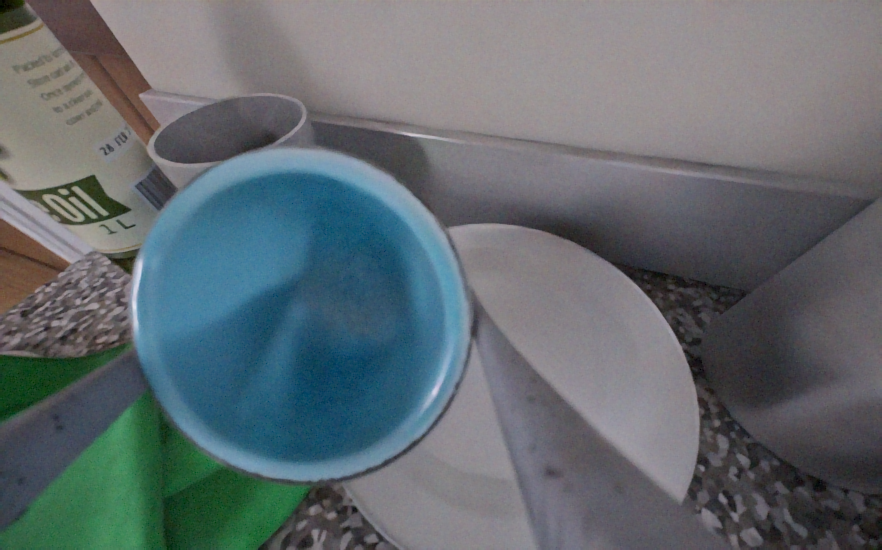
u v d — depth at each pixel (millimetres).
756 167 164
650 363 154
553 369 165
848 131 142
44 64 147
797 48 128
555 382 161
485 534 117
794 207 164
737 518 140
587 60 155
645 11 135
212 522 141
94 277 250
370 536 142
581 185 196
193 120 178
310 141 168
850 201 153
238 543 134
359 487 127
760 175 164
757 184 162
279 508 144
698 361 185
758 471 150
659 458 129
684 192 177
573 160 185
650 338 162
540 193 210
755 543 134
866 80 128
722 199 173
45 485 60
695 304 209
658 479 124
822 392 123
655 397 144
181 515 146
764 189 162
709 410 168
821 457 135
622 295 179
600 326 176
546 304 190
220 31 211
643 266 227
